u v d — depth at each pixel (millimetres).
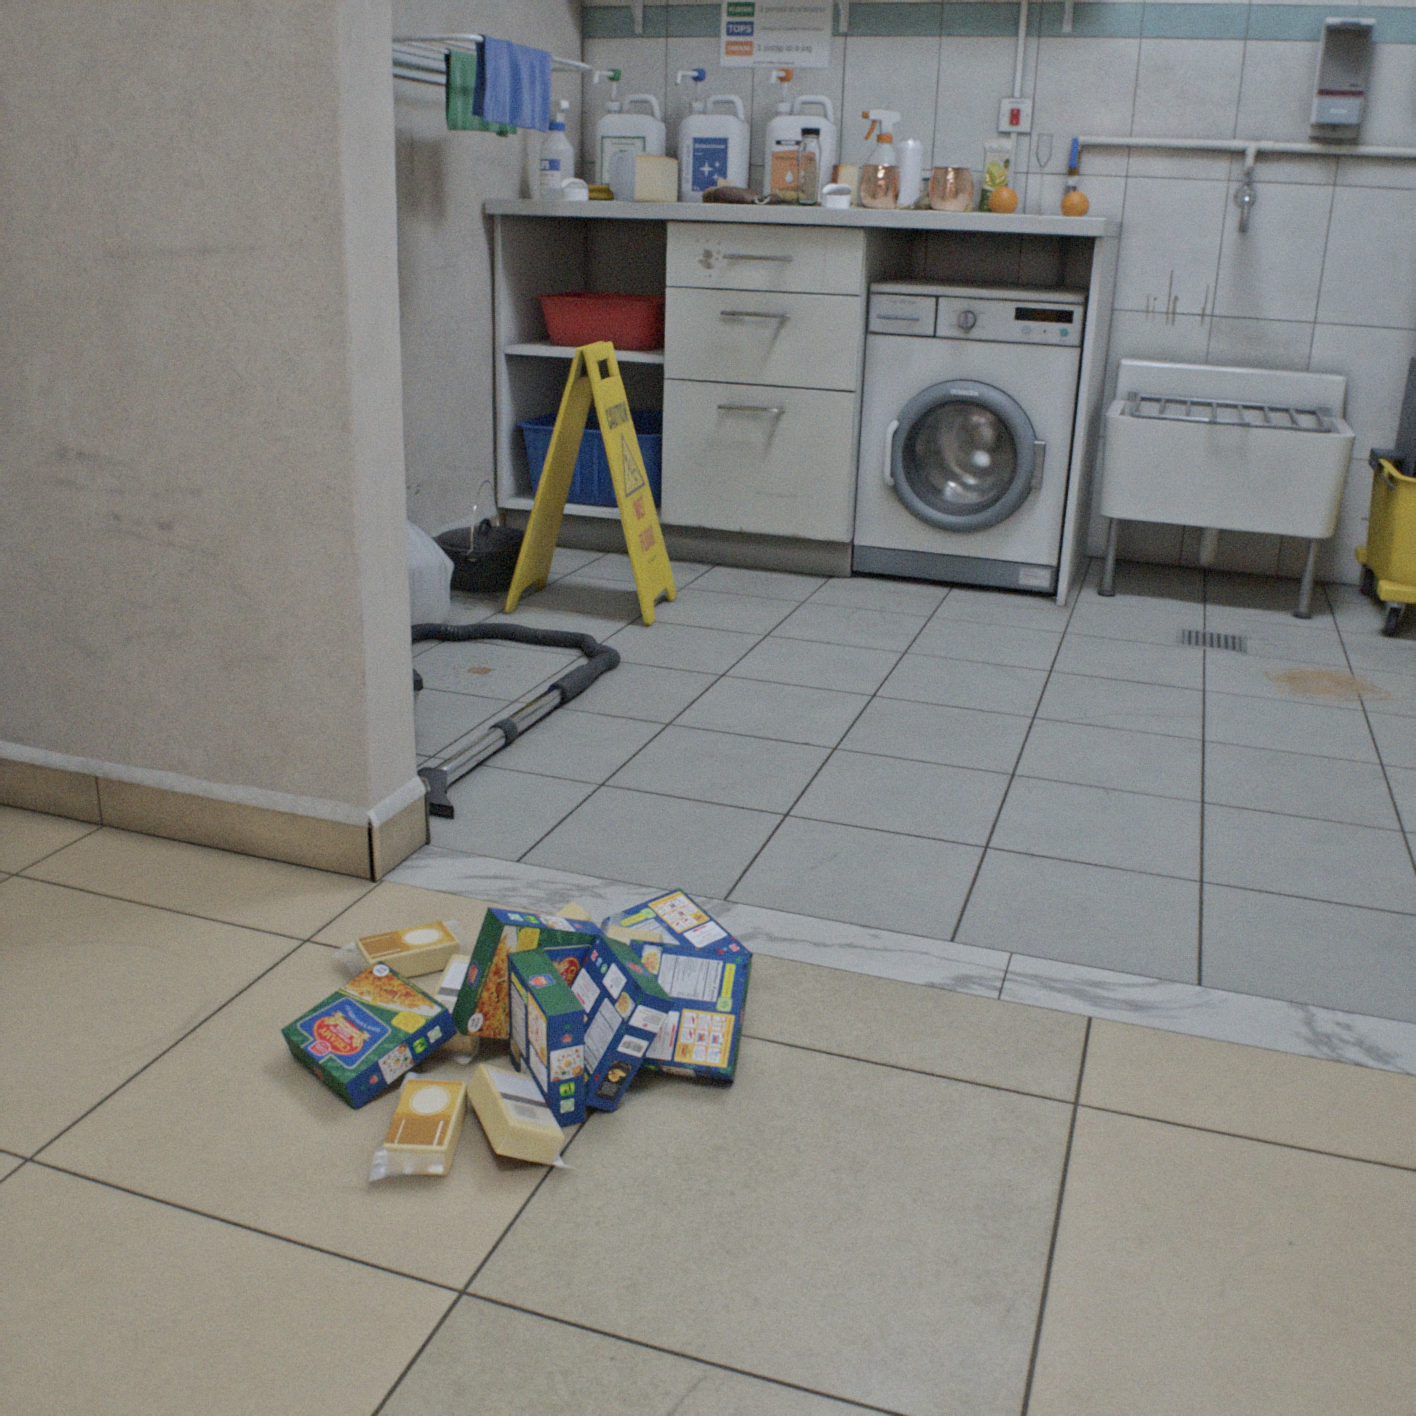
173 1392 1031
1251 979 1673
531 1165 1306
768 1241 1218
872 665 2819
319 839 1856
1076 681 2763
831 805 2140
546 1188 1275
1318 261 3405
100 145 1659
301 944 1688
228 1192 1251
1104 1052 1516
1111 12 3385
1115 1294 1165
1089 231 2994
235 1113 1363
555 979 1380
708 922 1653
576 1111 1364
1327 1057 1514
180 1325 1095
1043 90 3489
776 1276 1176
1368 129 3281
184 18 1573
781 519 3443
